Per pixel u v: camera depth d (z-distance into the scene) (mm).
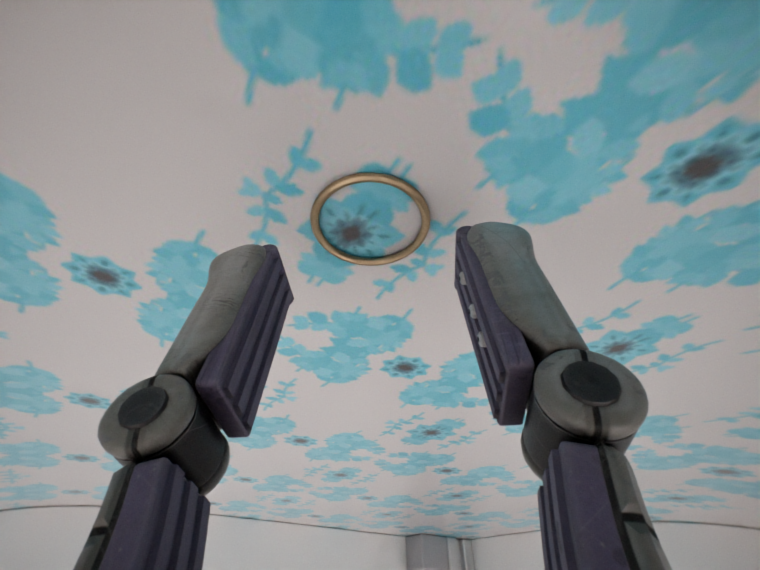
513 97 75
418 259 110
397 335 142
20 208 100
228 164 88
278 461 270
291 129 81
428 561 484
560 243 104
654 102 76
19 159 89
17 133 85
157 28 68
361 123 80
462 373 163
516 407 58
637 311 127
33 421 215
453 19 66
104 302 130
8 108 81
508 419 60
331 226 101
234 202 96
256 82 74
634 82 73
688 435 206
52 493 343
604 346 143
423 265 112
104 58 72
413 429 216
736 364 149
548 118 78
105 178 92
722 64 72
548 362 51
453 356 153
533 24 66
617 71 72
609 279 115
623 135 81
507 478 287
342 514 415
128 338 148
